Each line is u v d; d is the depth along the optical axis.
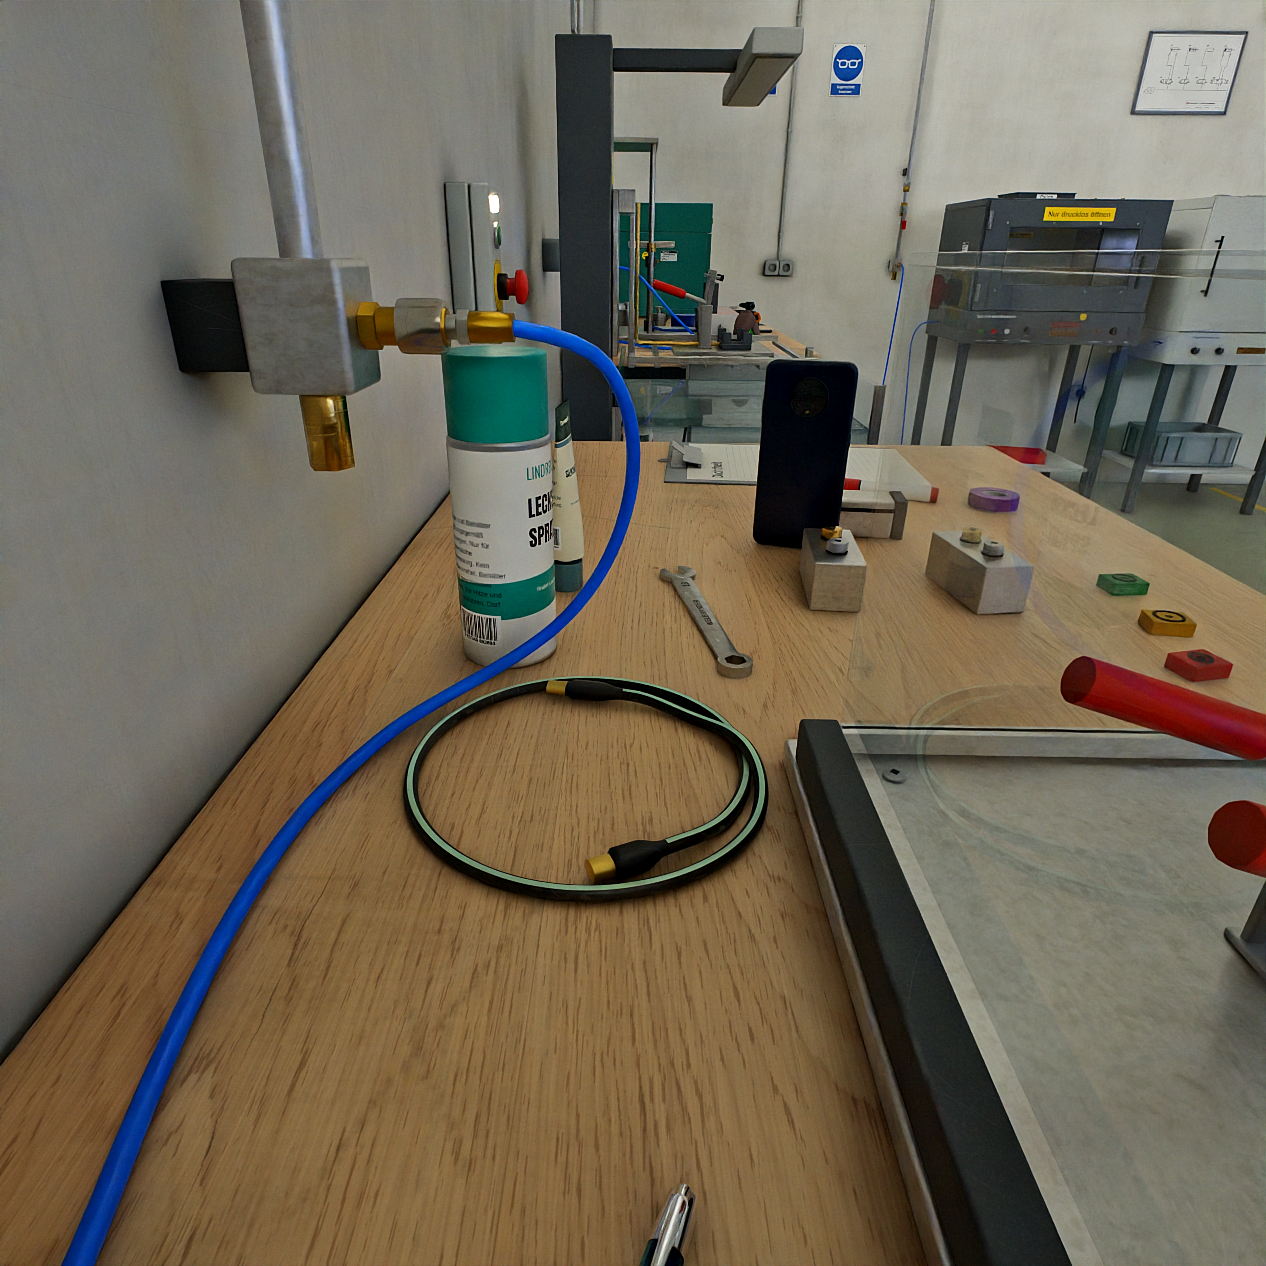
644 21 3.748
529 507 0.501
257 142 0.463
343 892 0.352
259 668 0.476
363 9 0.637
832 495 0.742
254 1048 0.283
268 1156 0.249
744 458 1.101
